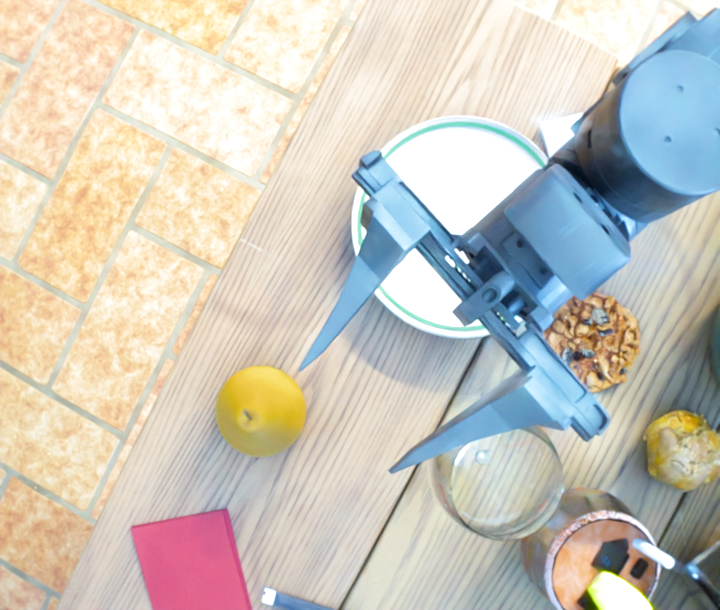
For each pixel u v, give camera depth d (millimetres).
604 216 369
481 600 693
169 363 1470
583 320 690
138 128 1489
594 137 390
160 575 697
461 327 671
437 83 710
